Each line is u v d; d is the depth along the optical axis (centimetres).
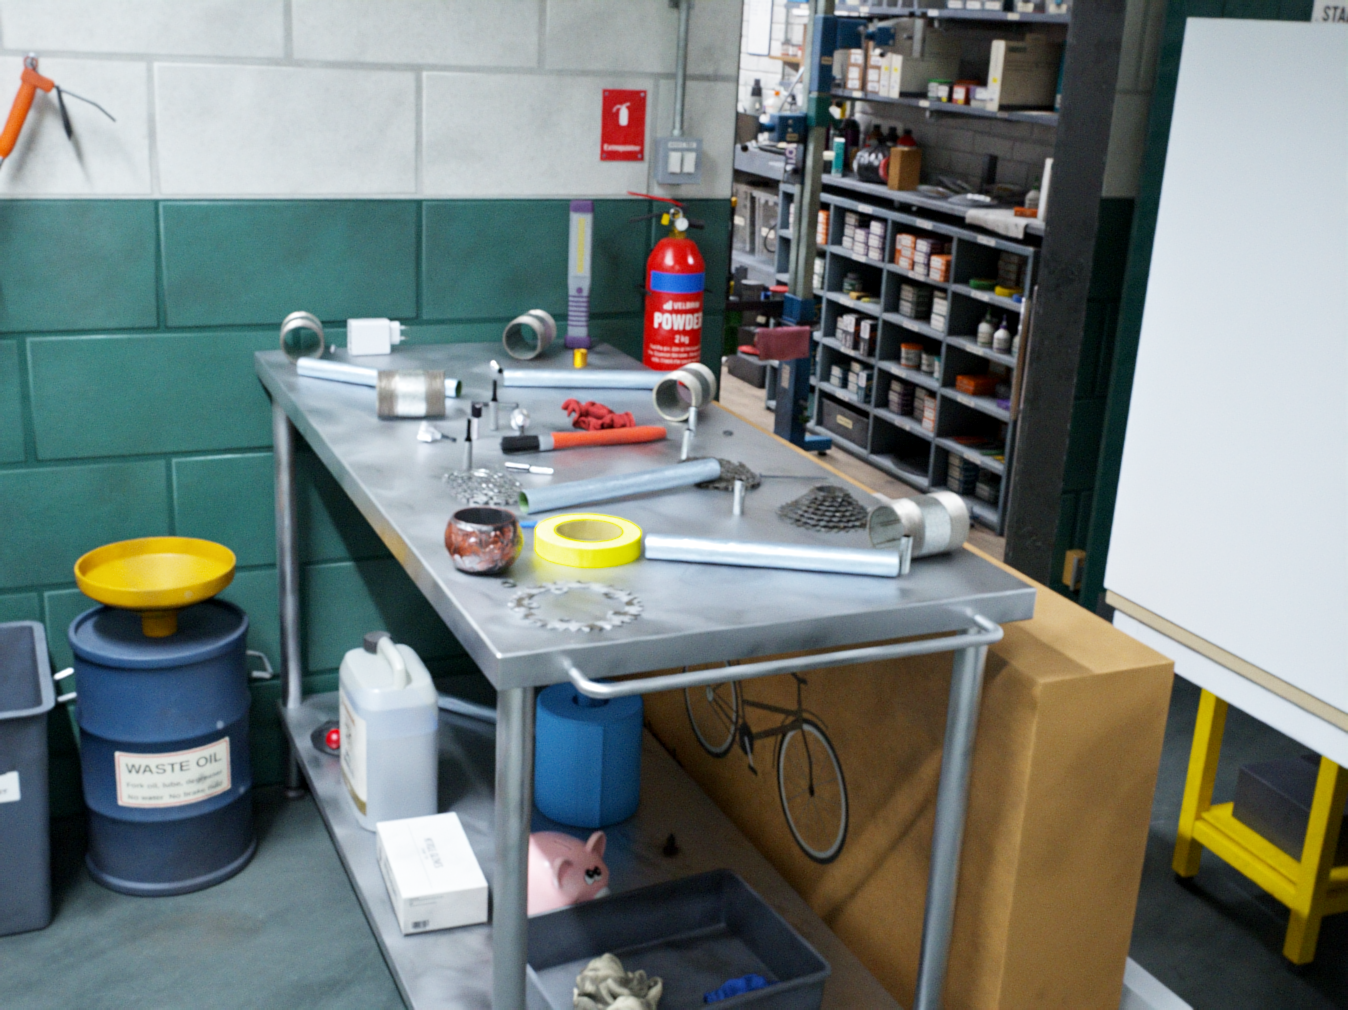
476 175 279.2
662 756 277.2
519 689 158.6
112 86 250.2
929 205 488.0
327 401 241.4
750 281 480.9
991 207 479.3
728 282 480.7
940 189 494.5
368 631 297.5
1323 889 252.3
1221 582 188.6
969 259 480.2
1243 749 337.0
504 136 279.1
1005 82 447.8
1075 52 340.9
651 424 238.4
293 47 259.9
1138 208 331.2
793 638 165.7
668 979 213.4
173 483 273.8
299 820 287.3
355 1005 235.9
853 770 224.7
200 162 259.2
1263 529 181.8
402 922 219.2
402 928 219.5
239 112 259.3
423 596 300.1
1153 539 198.8
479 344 286.7
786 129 455.4
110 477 268.9
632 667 158.4
